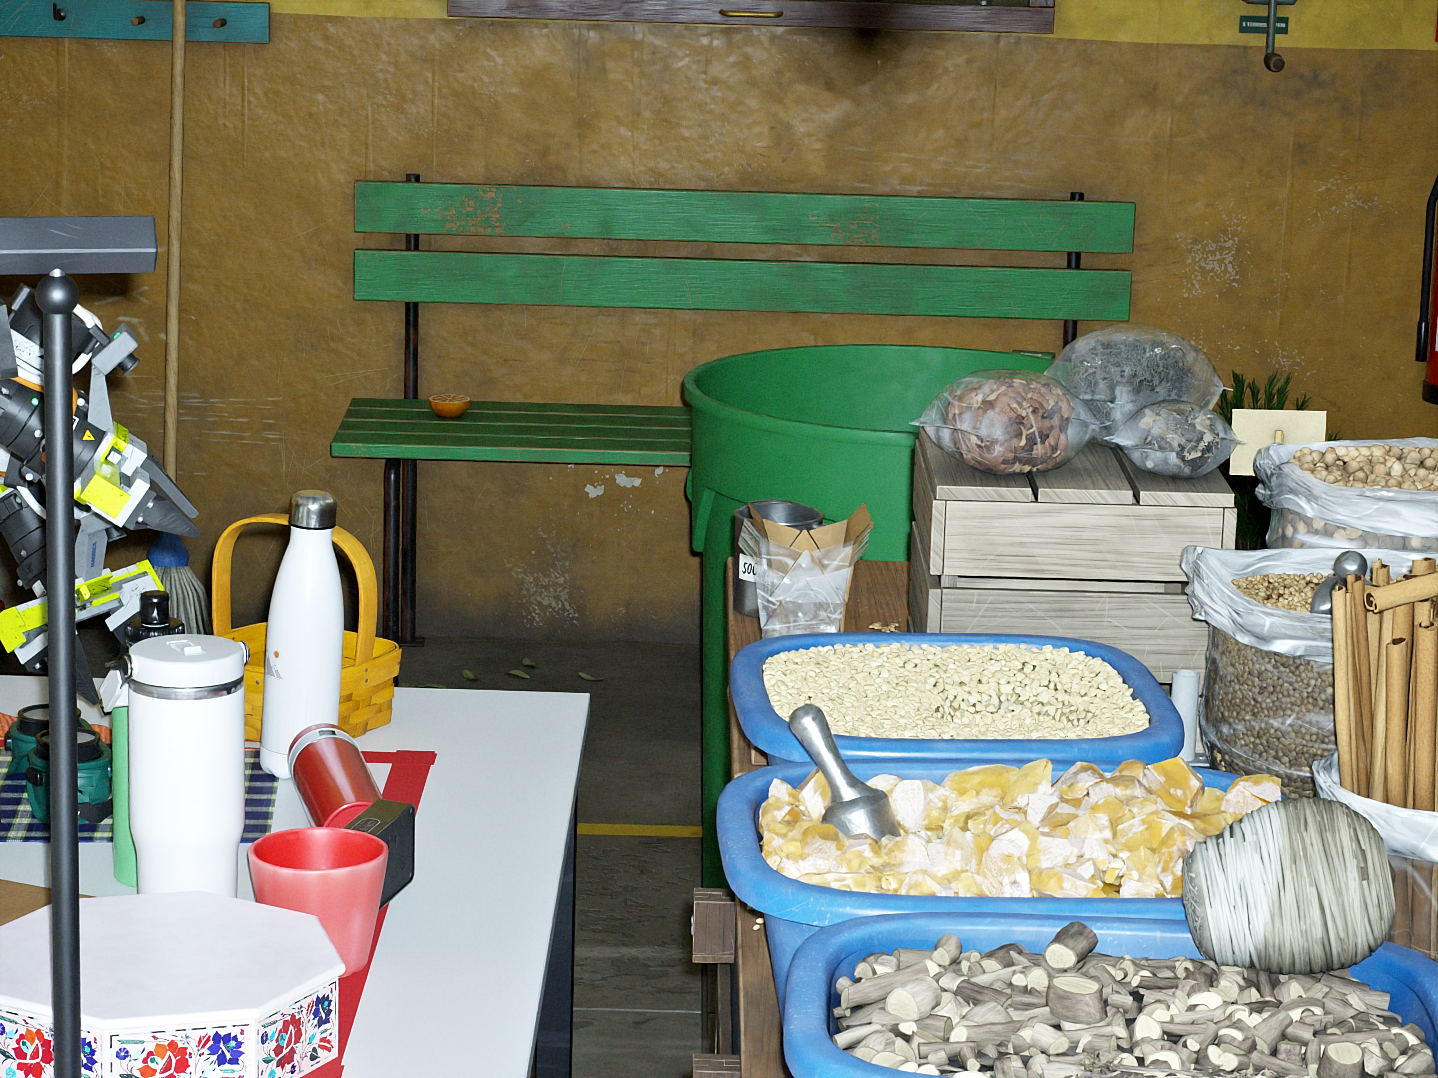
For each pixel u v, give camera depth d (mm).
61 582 2340
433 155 6335
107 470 2802
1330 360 6431
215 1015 2557
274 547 6496
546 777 3361
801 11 6214
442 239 6369
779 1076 2482
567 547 6500
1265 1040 2160
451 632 6535
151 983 2608
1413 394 6446
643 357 6421
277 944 2694
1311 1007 2201
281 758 3312
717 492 4779
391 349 6414
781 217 6314
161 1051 2556
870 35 6292
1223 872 2251
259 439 6450
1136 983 2233
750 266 6334
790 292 6345
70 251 2283
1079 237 6326
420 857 3126
